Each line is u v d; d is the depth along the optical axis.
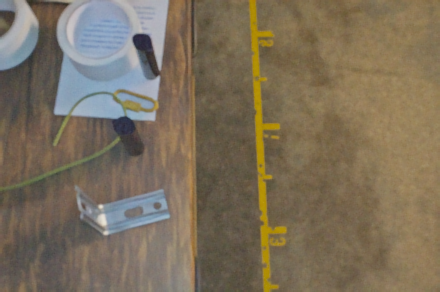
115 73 0.699
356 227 1.558
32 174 0.678
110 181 0.675
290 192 1.588
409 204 1.577
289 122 1.652
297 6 1.768
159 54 0.724
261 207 1.575
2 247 0.652
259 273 1.521
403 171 1.606
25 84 0.713
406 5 1.768
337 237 1.550
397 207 1.575
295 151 1.625
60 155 0.685
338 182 1.597
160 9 0.744
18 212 0.664
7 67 0.717
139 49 0.633
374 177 1.601
